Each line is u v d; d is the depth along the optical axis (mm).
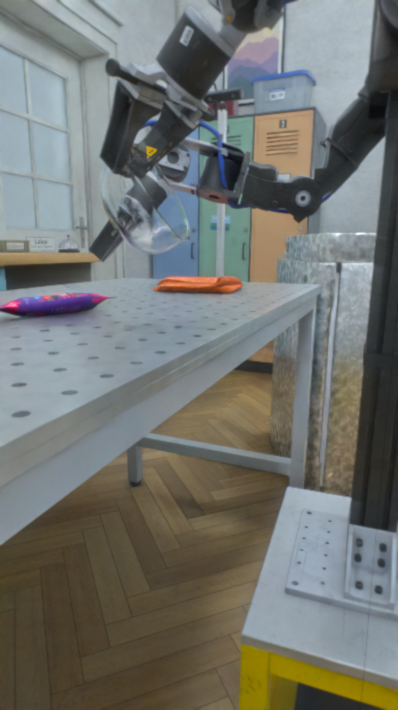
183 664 1023
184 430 2333
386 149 510
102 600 1207
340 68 3196
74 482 335
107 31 2768
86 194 3072
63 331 593
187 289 1103
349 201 3358
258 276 3225
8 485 274
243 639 540
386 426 578
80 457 339
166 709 923
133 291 1138
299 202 691
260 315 745
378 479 596
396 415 579
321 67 3241
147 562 1353
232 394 2912
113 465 1955
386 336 554
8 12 2320
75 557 1374
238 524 1542
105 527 1522
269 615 566
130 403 380
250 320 693
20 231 2584
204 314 751
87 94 2923
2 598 1212
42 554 1386
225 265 3304
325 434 1587
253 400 2799
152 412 441
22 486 285
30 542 1442
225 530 1509
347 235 1423
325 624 553
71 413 306
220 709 923
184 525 1535
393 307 544
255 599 592
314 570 631
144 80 396
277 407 1930
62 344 513
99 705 930
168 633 1105
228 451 1591
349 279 1442
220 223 1423
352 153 661
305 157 2932
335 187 683
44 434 283
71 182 2948
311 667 519
